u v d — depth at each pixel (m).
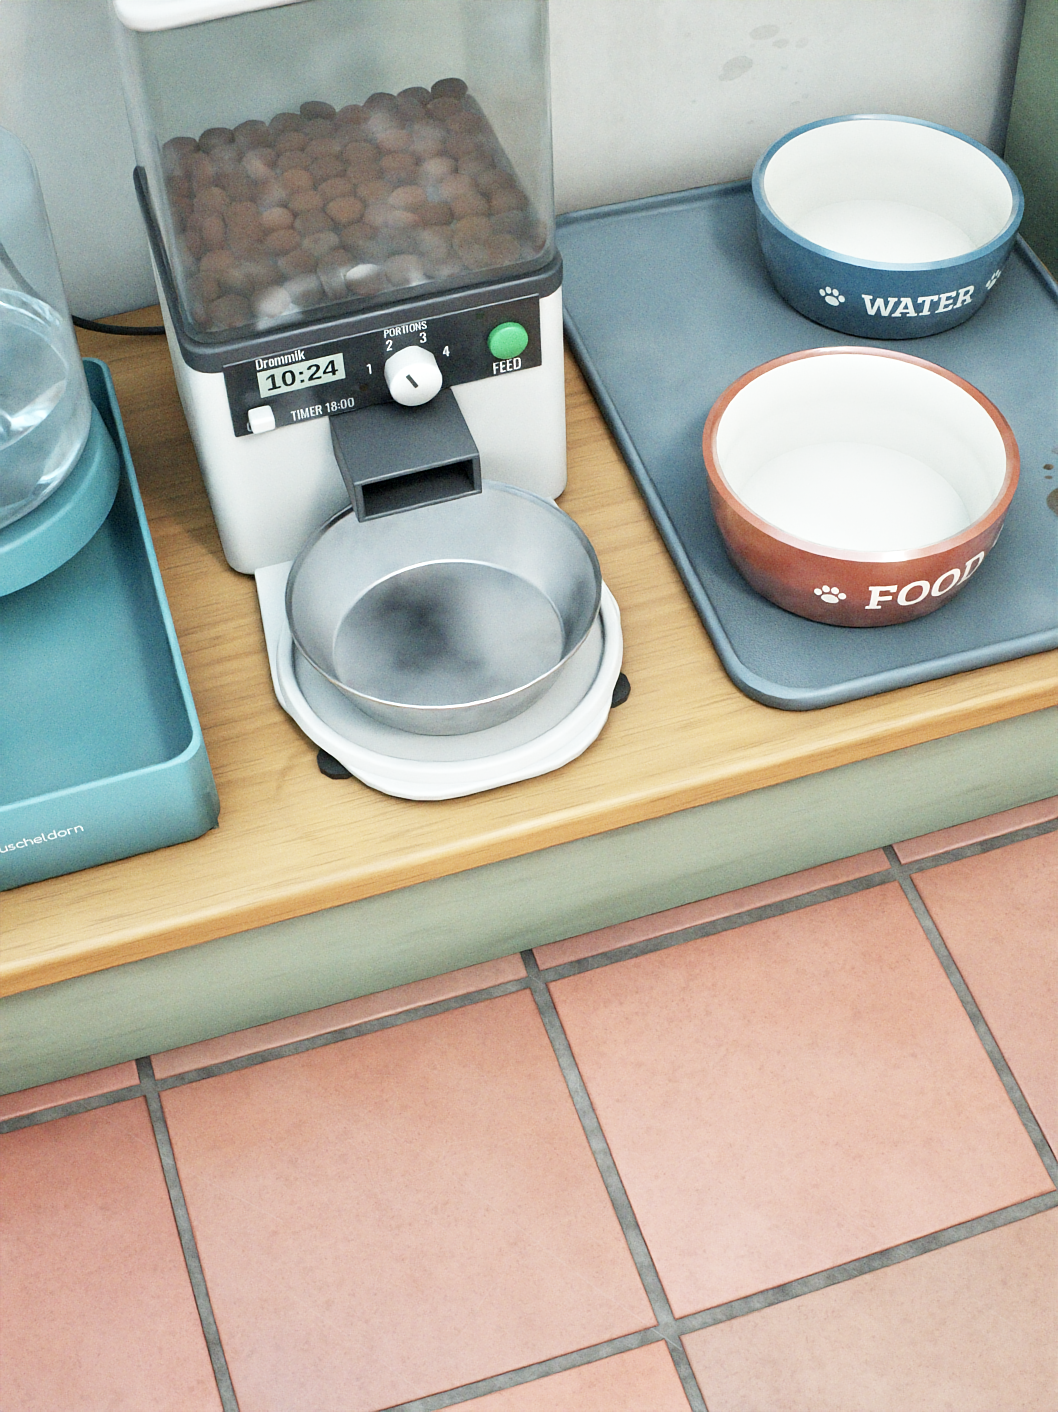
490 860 0.900
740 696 0.939
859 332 1.092
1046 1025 0.976
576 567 0.939
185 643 0.962
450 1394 0.860
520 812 0.897
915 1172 0.926
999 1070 0.962
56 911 0.863
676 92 1.143
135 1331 0.875
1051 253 1.208
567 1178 0.926
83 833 0.854
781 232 1.063
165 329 1.033
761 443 1.013
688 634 0.964
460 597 0.963
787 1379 0.862
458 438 0.908
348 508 0.947
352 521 0.949
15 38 0.973
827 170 1.151
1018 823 1.054
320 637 0.931
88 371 1.015
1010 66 1.205
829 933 1.011
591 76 1.115
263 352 0.877
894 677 0.931
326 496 0.958
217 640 0.963
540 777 0.909
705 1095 0.953
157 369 1.092
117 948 0.858
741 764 0.914
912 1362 0.866
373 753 0.897
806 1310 0.883
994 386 1.073
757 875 1.023
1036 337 1.100
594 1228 0.909
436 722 0.890
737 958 1.002
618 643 0.938
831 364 1.001
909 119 1.132
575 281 1.130
